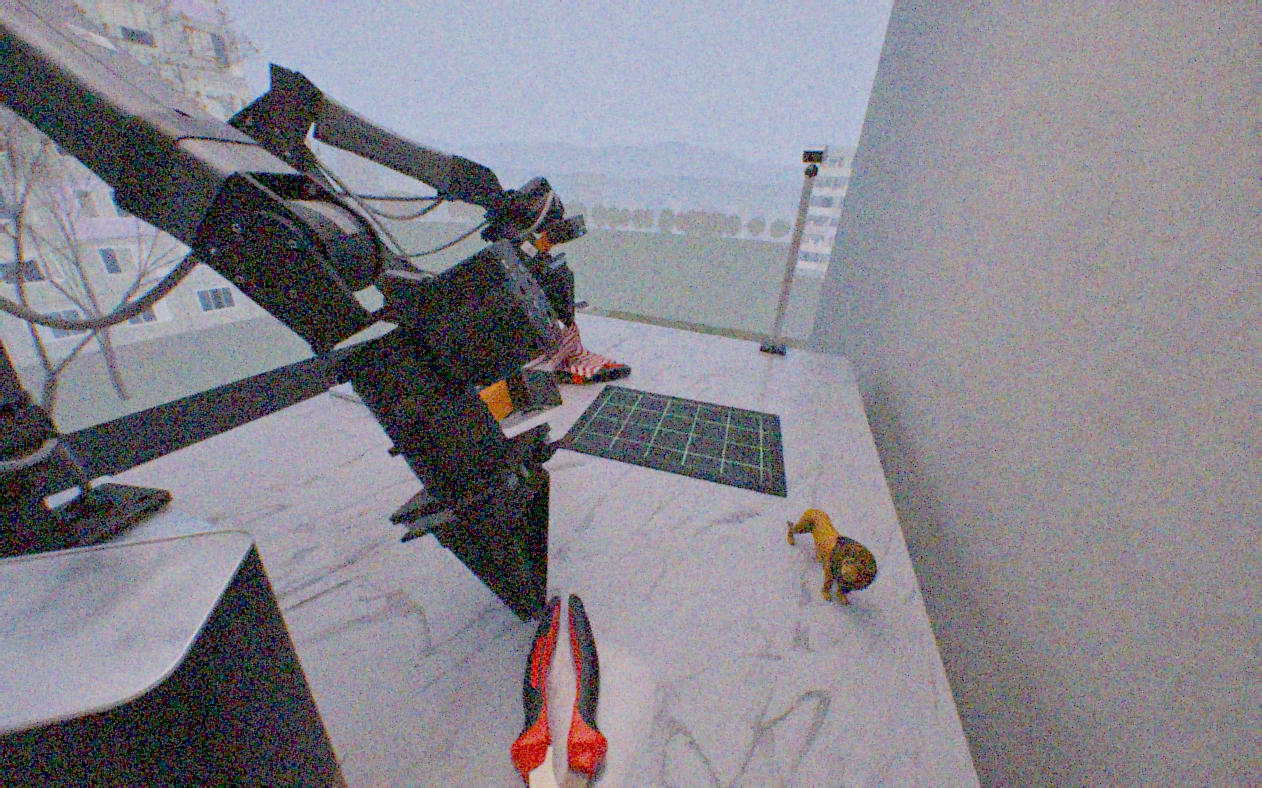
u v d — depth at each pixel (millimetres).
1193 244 279
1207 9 306
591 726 261
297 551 392
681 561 412
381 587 364
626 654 325
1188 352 267
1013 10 643
